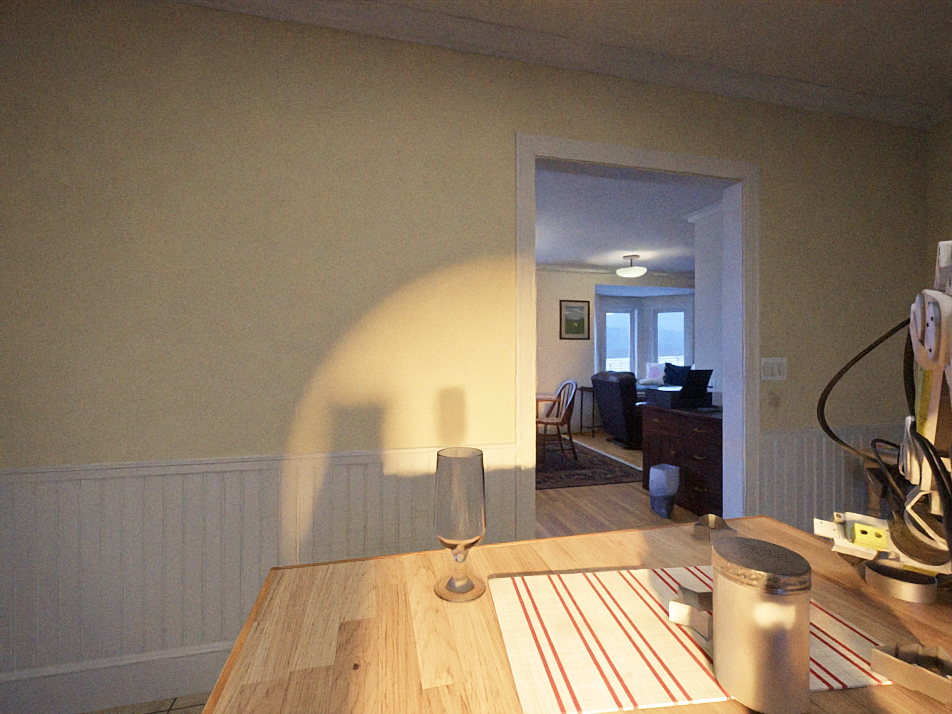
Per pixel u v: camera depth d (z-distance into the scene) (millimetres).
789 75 2104
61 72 1483
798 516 2218
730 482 2216
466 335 1815
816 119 2261
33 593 1455
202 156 1584
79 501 1489
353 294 1708
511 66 1866
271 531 1630
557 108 1916
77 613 1484
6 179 1446
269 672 429
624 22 1769
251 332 1621
